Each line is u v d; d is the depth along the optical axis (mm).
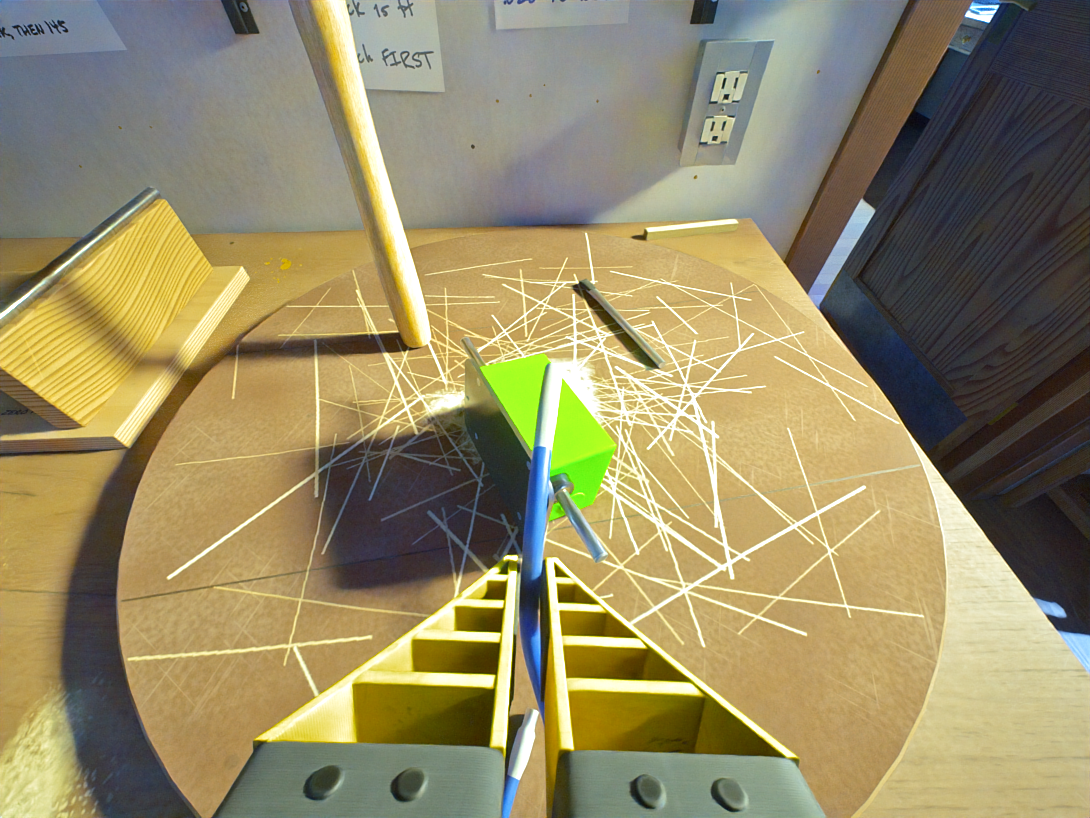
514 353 404
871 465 316
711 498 303
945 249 1346
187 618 254
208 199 575
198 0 429
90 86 479
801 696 226
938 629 244
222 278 495
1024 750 230
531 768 209
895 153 3049
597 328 424
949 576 288
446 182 568
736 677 232
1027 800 218
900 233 1513
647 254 505
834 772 206
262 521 295
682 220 619
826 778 204
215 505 302
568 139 534
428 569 273
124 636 248
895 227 1534
